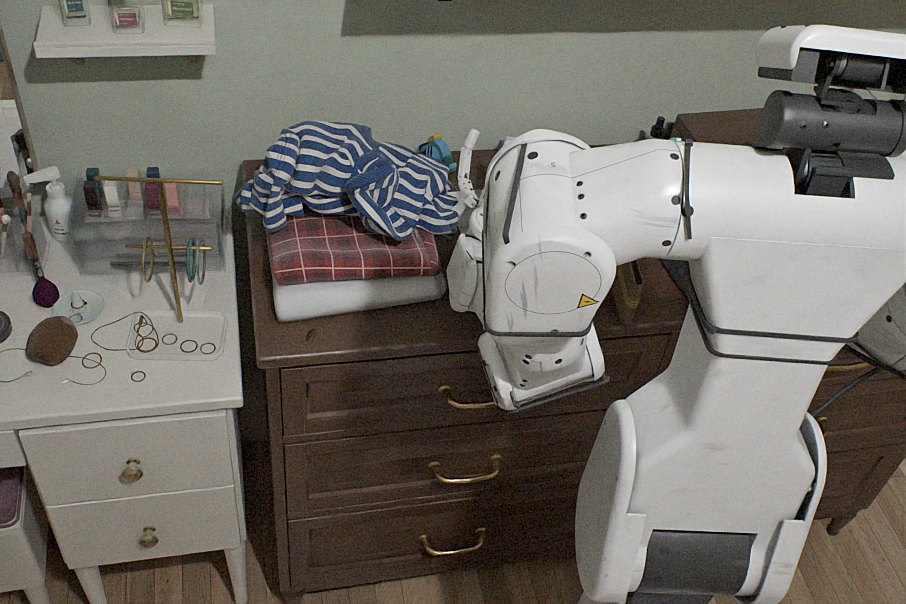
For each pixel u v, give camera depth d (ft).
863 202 2.569
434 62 5.469
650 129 6.163
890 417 6.250
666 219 2.538
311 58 5.286
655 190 2.528
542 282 2.617
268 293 4.815
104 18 4.727
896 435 6.435
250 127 5.523
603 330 4.888
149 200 5.014
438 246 5.197
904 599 7.147
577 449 5.740
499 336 2.818
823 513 7.068
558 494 6.064
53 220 5.309
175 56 5.108
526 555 6.572
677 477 3.172
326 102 5.509
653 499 3.238
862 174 2.583
